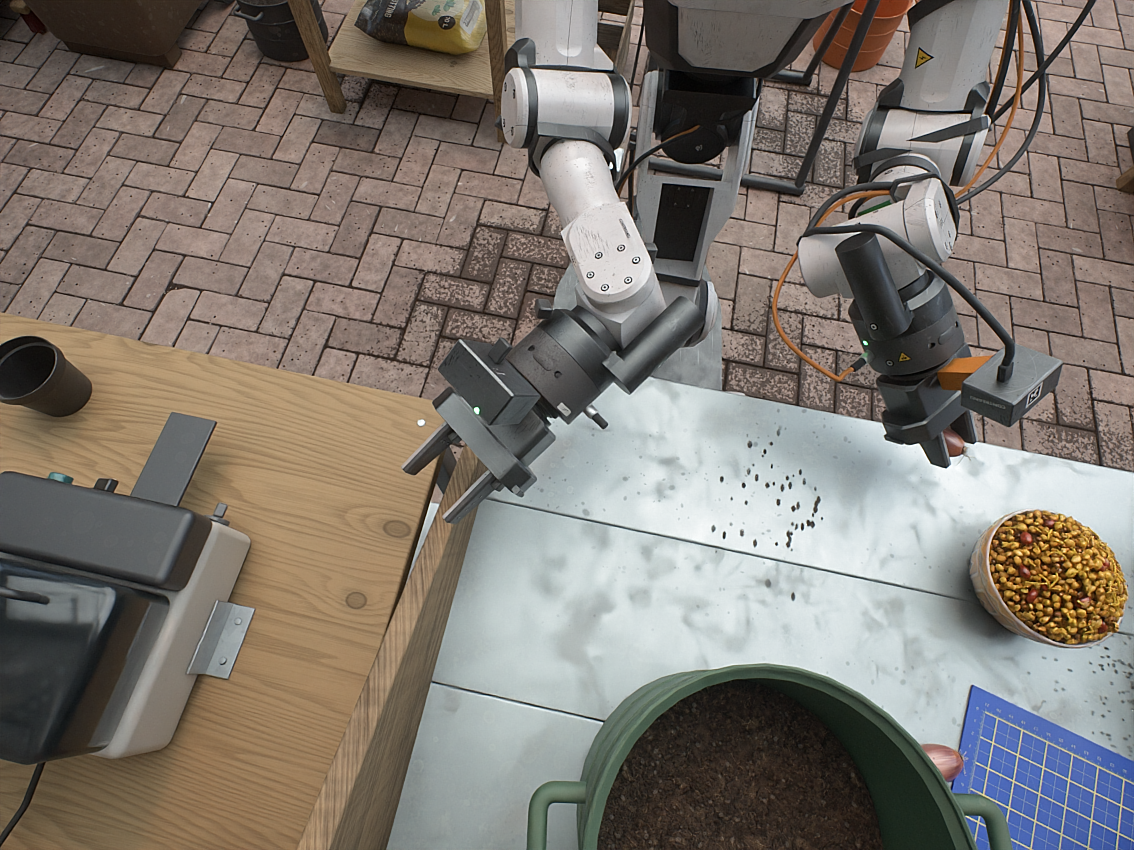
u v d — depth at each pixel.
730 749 0.536
